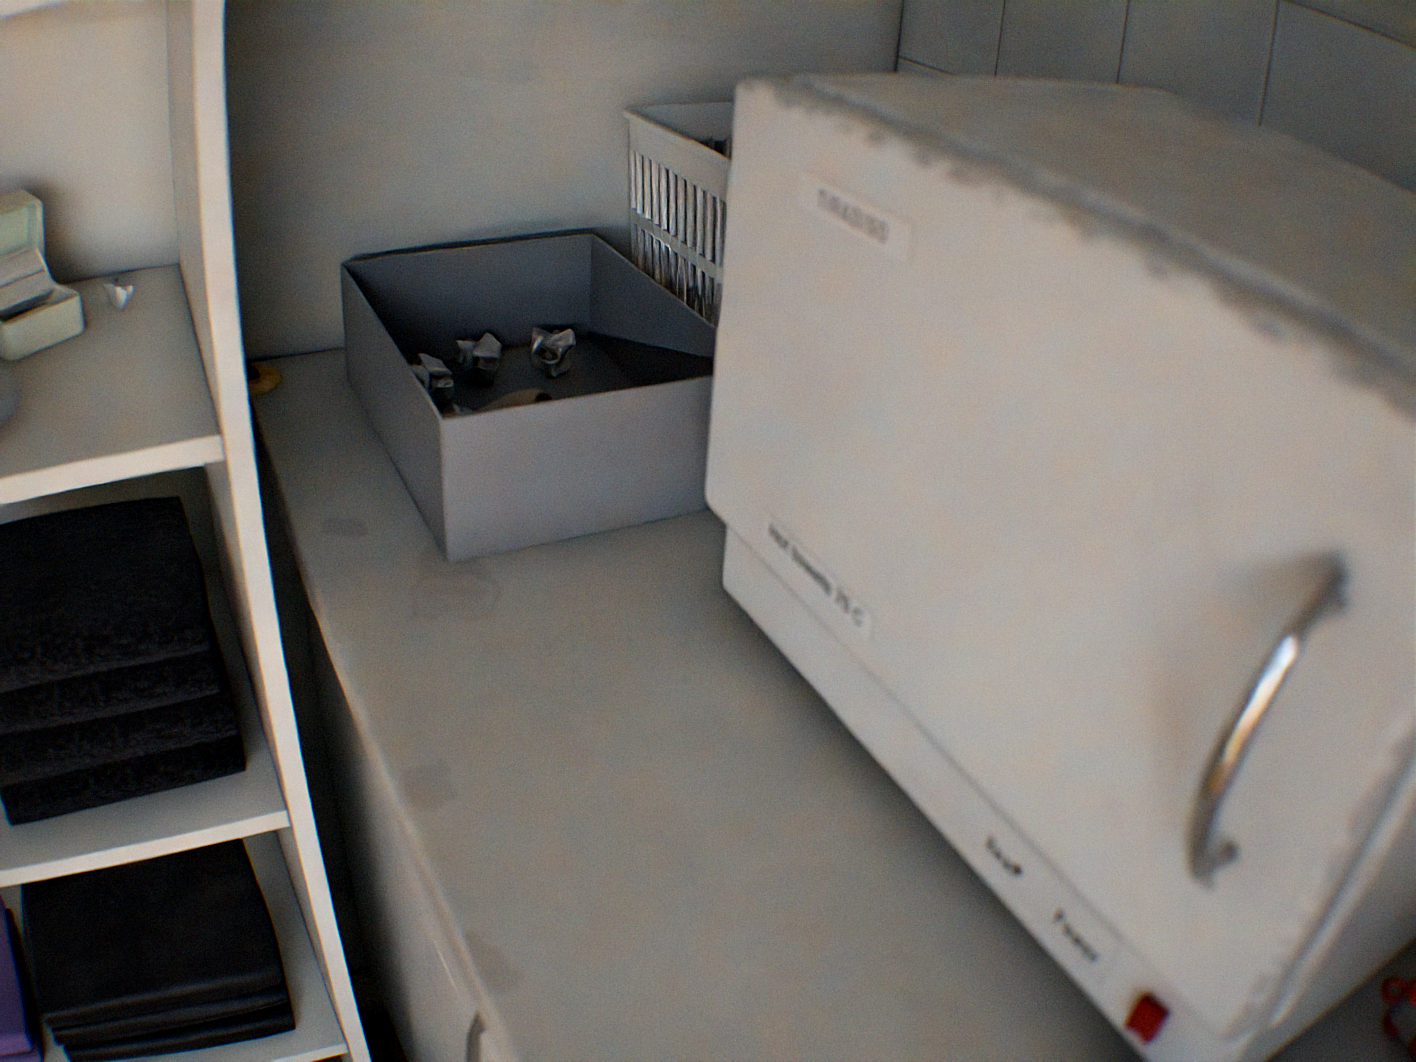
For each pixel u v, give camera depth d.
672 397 0.755
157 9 0.789
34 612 0.720
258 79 0.866
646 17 0.994
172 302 0.828
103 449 0.633
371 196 0.964
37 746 0.728
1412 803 0.326
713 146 1.051
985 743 0.476
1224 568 0.347
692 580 0.742
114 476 0.633
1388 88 0.651
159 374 0.721
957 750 0.495
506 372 0.977
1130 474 0.377
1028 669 0.443
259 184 0.911
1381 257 0.391
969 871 0.546
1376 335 0.312
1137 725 0.393
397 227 0.989
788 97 0.521
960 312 0.440
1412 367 0.300
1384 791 0.306
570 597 0.718
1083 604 0.409
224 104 0.544
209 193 0.564
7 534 0.799
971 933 0.512
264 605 0.698
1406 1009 0.436
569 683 0.648
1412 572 0.282
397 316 0.954
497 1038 0.464
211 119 0.545
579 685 0.647
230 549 0.801
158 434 0.652
